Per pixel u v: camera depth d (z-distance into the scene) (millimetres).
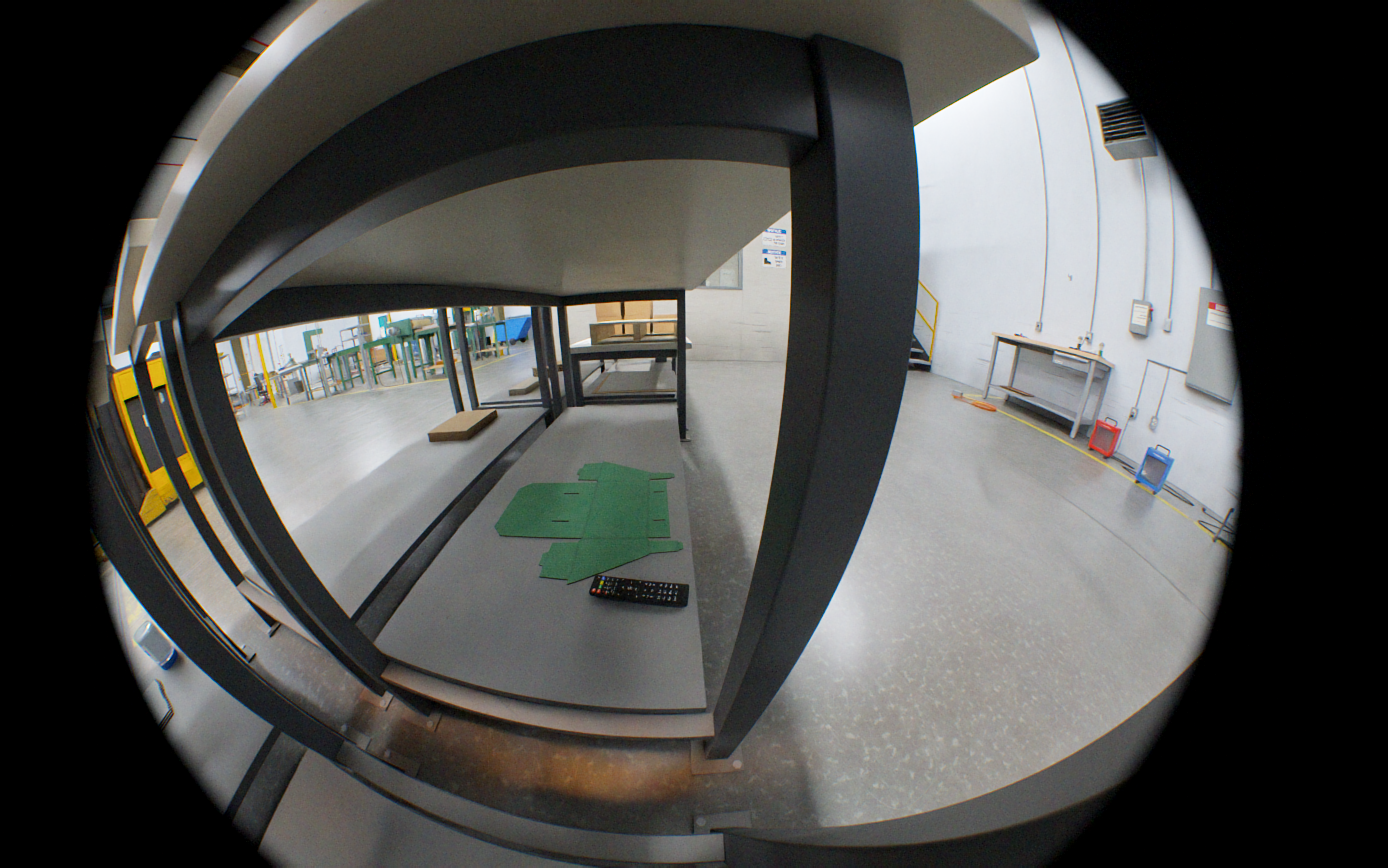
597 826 244
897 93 50
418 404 2647
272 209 58
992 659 370
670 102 64
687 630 425
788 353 130
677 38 51
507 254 391
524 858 121
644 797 294
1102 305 1064
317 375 9704
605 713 315
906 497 1018
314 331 3713
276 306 180
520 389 1834
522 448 1555
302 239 70
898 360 94
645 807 278
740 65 56
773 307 3858
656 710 310
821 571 139
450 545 583
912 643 486
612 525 669
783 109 63
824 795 261
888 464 1278
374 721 308
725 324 3976
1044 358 1985
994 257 2393
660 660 378
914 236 75
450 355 1423
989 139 1615
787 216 3318
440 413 2271
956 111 1834
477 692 316
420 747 299
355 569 464
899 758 277
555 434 1194
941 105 55
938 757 247
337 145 54
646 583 495
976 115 1572
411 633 365
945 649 443
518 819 168
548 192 201
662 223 320
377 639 335
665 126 70
